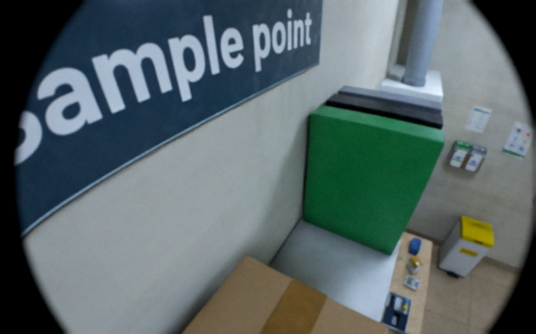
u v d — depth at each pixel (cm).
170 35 16.1
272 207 44.6
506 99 146.0
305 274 50.4
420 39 109.5
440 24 146.3
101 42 12.2
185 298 28.8
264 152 35.4
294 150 45.6
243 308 26.3
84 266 16.0
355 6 52.0
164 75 16.8
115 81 13.9
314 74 42.9
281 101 35.2
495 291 196.8
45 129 11.1
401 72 149.8
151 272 22.5
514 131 152.8
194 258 28.1
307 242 57.1
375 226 50.4
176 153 21.1
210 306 26.5
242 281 29.0
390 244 51.0
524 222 179.8
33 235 12.1
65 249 14.4
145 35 14.5
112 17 12.2
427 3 98.3
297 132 44.2
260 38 25.1
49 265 13.4
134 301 21.3
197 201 25.6
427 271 133.6
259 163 35.1
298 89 39.0
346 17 48.8
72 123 12.4
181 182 22.7
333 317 25.1
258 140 32.8
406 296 122.5
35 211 11.5
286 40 29.8
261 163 35.6
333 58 49.2
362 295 46.0
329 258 53.3
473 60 146.8
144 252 21.0
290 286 28.3
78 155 13.2
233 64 22.9
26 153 10.4
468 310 187.7
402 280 130.4
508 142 159.7
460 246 197.9
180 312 28.6
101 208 16.2
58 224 13.6
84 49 11.5
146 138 17.2
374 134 39.3
